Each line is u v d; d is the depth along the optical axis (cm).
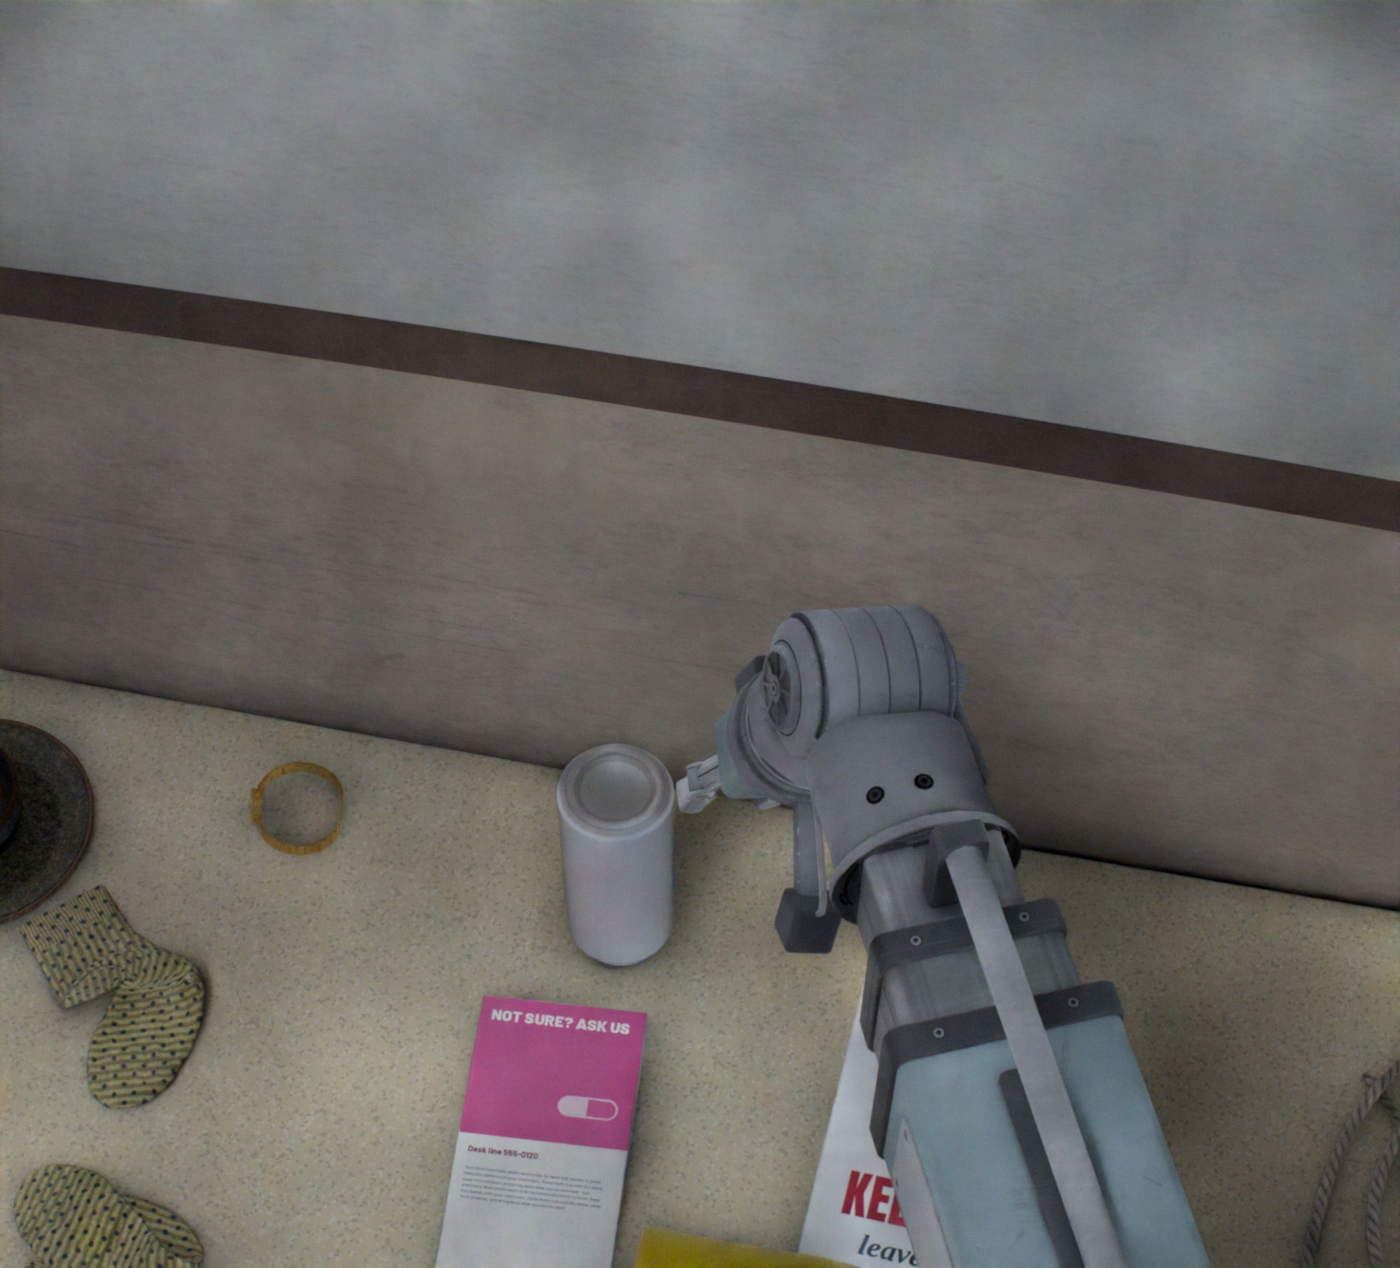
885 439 133.0
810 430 133.6
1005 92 112.1
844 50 112.0
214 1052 152.3
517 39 115.3
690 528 142.4
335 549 150.8
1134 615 140.7
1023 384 127.4
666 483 139.6
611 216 123.6
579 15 113.4
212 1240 145.1
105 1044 151.9
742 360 130.2
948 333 125.6
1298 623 138.2
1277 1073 151.9
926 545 139.4
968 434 131.3
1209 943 157.2
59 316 138.1
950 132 114.7
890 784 107.2
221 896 158.7
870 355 128.0
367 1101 150.6
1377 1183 146.7
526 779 164.0
